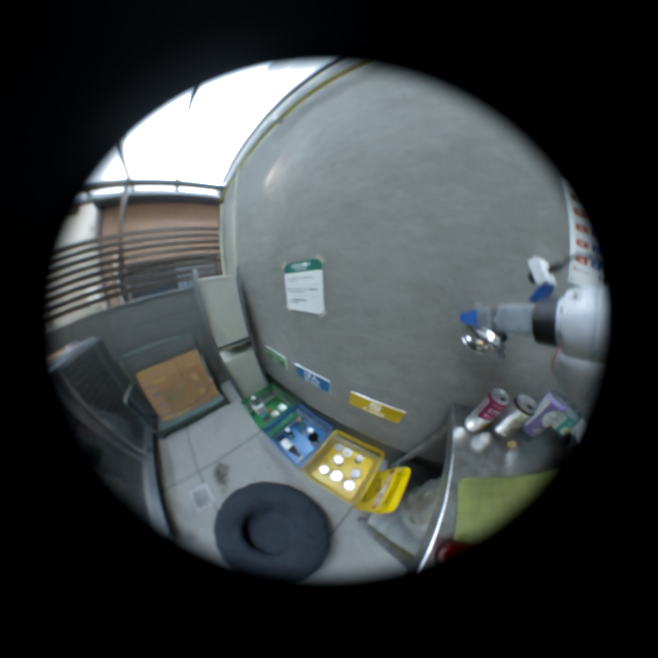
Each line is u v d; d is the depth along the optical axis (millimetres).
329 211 321
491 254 137
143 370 519
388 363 372
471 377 220
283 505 230
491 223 111
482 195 94
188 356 883
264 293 693
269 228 507
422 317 278
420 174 148
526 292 102
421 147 103
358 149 179
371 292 341
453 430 180
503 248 114
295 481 434
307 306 505
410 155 130
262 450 619
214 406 858
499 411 110
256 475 432
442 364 269
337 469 518
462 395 240
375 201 240
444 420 284
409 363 330
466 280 190
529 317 56
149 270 529
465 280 192
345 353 467
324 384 605
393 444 462
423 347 294
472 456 101
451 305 227
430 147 92
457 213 149
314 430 819
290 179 344
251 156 409
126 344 417
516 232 80
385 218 247
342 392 553
